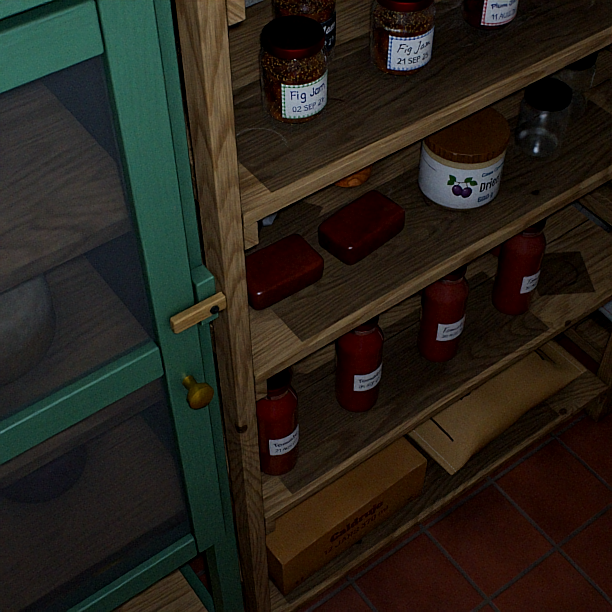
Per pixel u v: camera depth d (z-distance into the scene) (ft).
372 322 4.937
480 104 3.882
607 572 6.644
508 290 5.743
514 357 5.692
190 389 3.281
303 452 5.259
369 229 4.499
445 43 4.103
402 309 5.934
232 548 4.509
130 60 2.374
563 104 4.755
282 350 4.198
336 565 6.182
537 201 4.820
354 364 5.101
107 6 2.241
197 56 2.887
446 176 4.620
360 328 4.931
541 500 7.012
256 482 4.681
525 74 3.958
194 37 2.845
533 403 6.794
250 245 3.546
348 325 4.310
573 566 6.674
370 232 4.488
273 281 4.282
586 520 6.906
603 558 6.713
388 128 3.728
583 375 7.177
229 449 4.569
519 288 5.705
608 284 6.070
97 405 3.126
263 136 3.698
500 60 4.022
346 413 5.428
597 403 7.214
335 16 3.878
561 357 7.064
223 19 2.817
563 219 6.455
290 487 5.116
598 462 7.222
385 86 3.905
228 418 4.349
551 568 6.664
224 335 3.864
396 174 4.955
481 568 6.665
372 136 3.697
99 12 2.246
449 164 4.564
